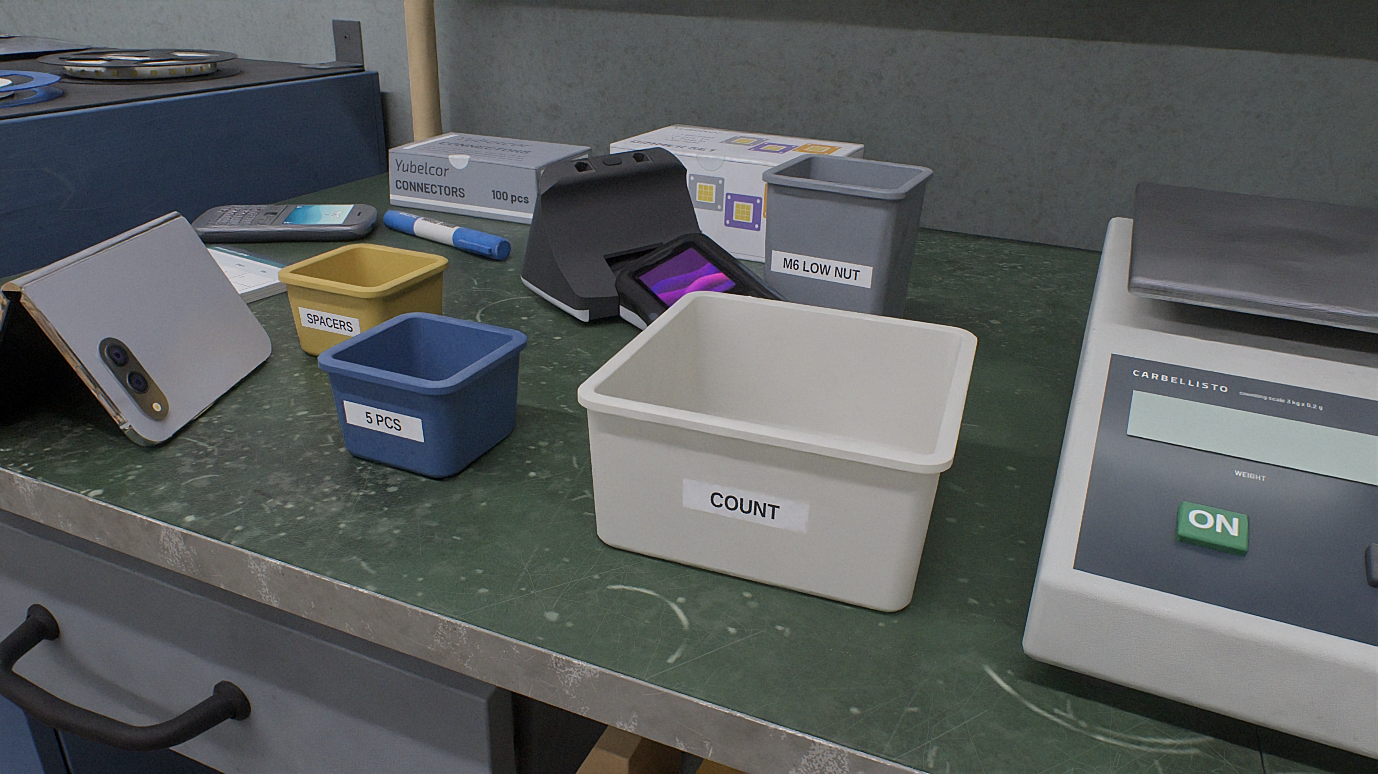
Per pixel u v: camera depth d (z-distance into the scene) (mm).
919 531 310
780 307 425
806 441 305
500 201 787
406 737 387
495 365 402
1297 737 279
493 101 965
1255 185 727
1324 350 347
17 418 439
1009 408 485
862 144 760
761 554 333
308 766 425
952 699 290
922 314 614
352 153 975
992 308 629
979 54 771
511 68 943
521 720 416
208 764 461
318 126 924
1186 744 275
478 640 315
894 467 297
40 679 499
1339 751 274
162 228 472
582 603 327
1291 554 273
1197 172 740
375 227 763
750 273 513
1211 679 266
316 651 390
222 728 443
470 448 406
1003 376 524
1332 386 318
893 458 296
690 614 324
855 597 327
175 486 389
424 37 908
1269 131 710
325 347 507
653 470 334
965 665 304
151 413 416
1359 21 664
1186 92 723
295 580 343
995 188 804
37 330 420
